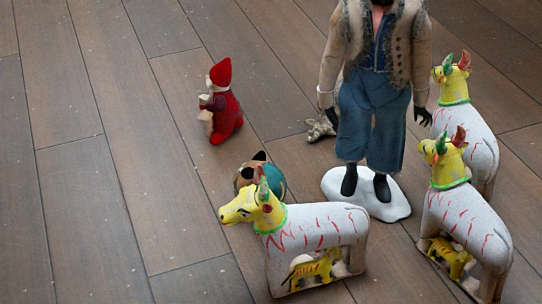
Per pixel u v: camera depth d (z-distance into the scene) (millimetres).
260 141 1125
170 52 1366
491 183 945
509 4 1456
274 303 863
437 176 846
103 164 1098
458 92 970
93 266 927
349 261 899
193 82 1275
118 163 1098
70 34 1446
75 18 1502
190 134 1149
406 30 806
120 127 1175
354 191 981
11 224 999
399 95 860
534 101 1176
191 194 1031
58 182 1068
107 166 1093
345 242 837
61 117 1207
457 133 824
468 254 824
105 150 1126
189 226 978
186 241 955
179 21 1468
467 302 849
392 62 822
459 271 869
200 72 1302
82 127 1180
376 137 918
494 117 1145
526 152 1070
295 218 815
